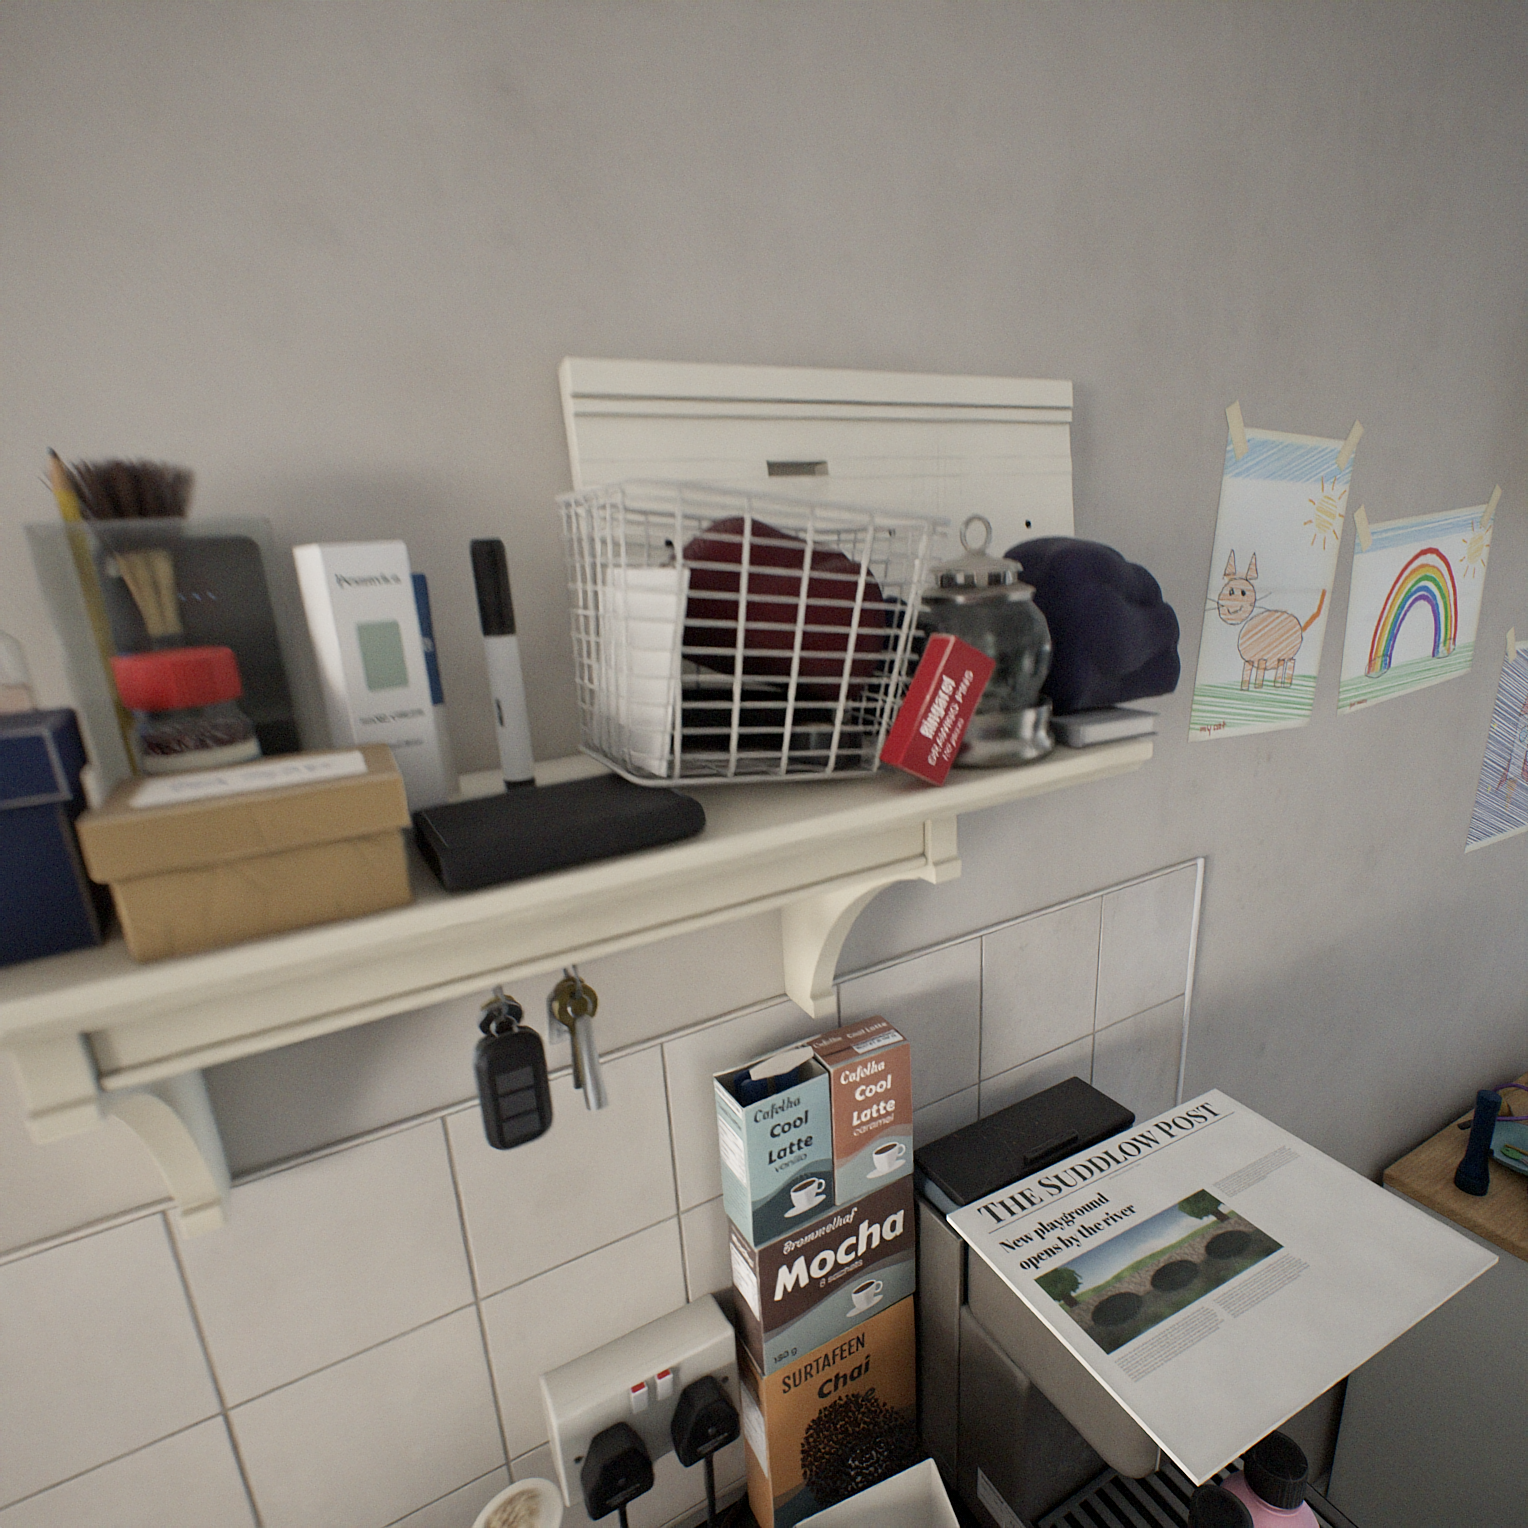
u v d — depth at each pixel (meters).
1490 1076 1.446
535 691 0.532
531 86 0.459
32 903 0.290
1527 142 0.903
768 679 0.405
